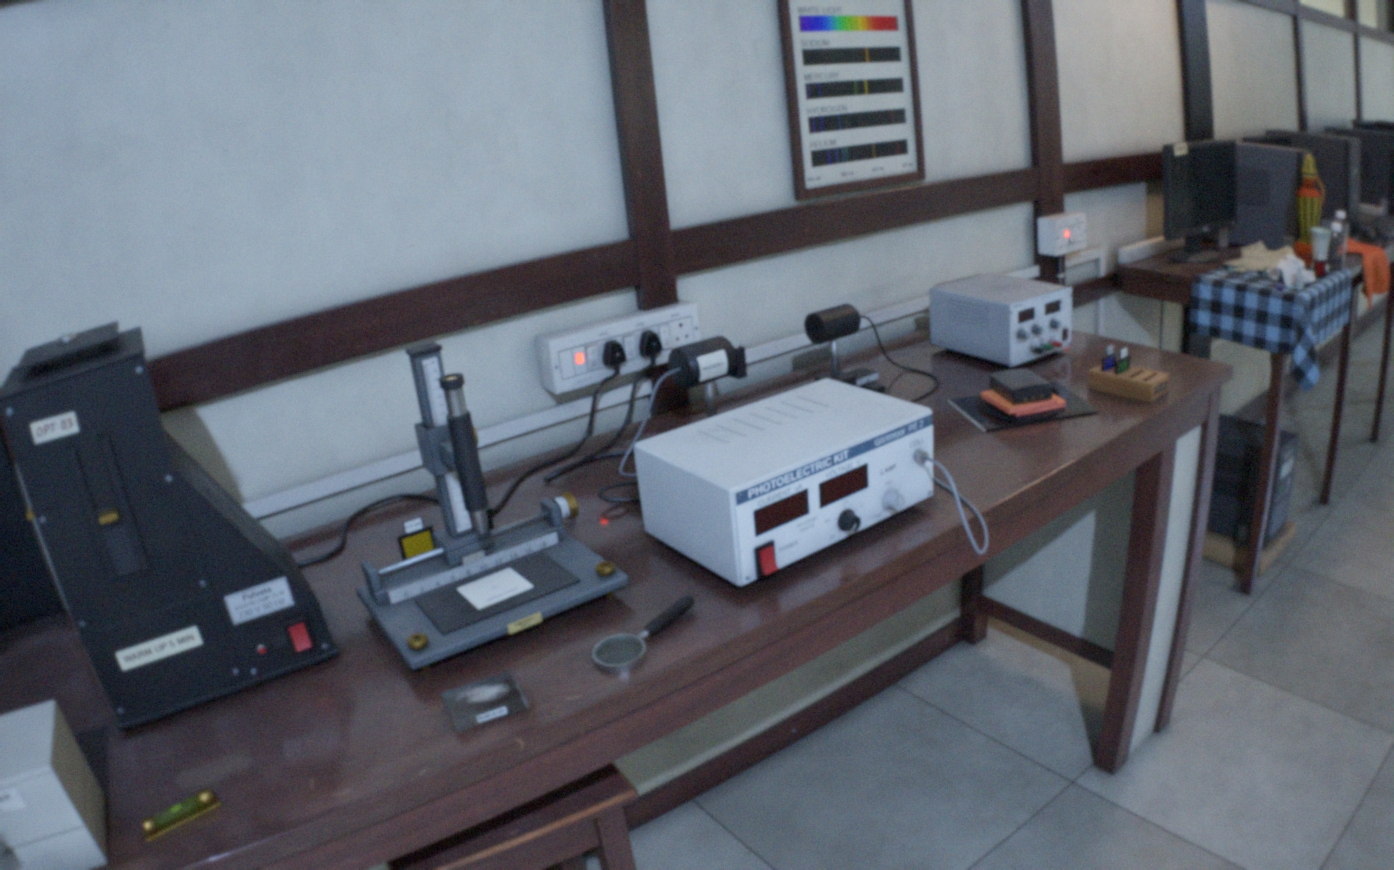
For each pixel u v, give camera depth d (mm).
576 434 1584
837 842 1716
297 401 1289
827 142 1744
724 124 1611
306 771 785
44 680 920
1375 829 1388
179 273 1143
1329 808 1481
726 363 1438
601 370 1521
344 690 913
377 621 996
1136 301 2585
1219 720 1841
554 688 900
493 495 1368
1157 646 1727
